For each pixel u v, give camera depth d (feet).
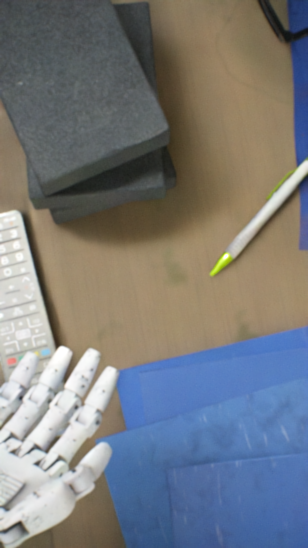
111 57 2.837
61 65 2.833
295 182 3.150
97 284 3.139
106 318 3.123
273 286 3.139
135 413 3.064
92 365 2.505
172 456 3.012
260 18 3.270
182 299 3.133
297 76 3.237
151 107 2.815
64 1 2.862
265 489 2.982
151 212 3.174
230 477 2.987
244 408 3.034
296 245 3.159
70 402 2.473
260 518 2.969
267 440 3.020
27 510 2.138
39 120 2.809
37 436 2.424
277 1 3.279
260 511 2.972
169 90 3.233
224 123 3.217
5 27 2.850
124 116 2.811
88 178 2.920
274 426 3.026
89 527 3.029
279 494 2.980
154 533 2.978
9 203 3.177
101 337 3.115
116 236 3.162
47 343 3.055
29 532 2.142
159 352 3.108
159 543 2.974
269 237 3.162
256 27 3.266
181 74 3.241
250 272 3.146
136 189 2.918
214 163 3.197
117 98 2.819
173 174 3.058
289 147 3.206
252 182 3.188
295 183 3.150
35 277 3.090
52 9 2.858
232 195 3.182
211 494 2.980
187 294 3.135
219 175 3.192
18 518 2.137
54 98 2.819
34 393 2.507
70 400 2.476
